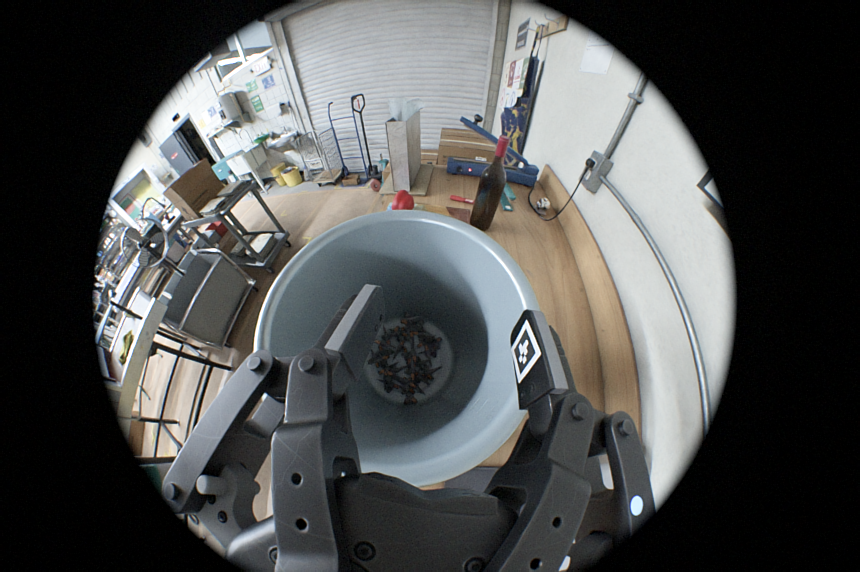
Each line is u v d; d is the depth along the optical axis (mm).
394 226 230
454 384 311
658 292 223
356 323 62
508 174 710
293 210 2250
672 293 188
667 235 193
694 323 134
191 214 947
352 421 180
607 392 310
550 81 494
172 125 1273
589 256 449
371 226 224
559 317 427
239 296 1369
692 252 138
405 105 1731
